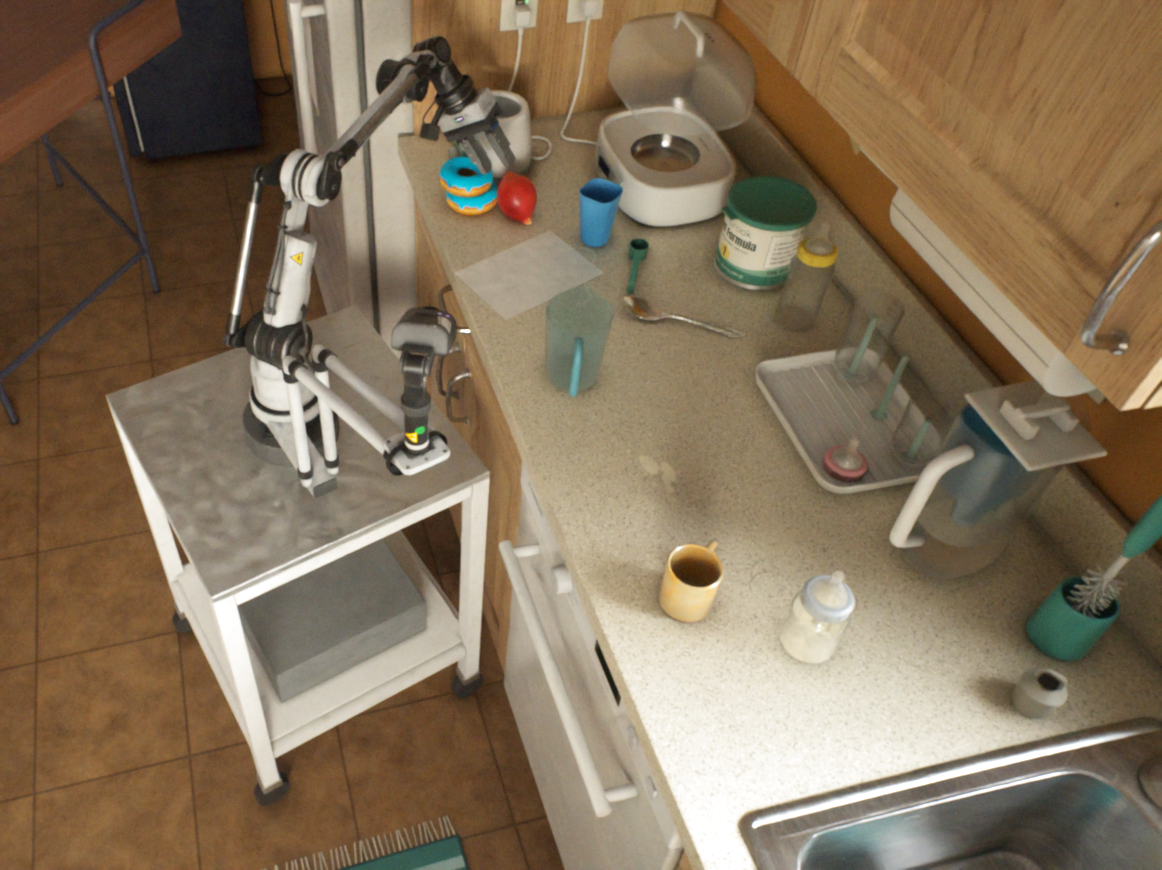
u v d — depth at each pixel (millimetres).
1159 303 812
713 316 1683
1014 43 903
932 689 1236
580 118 2084
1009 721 1211
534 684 1837
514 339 1644
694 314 1686
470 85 1694
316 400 1658
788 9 1213
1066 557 1363
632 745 1305
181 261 3233
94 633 2334
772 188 1696
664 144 1929
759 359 1615
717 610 1306
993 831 1251
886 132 1080
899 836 1188
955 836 1232
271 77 3985
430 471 1692
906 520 1252
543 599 1655
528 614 1530
